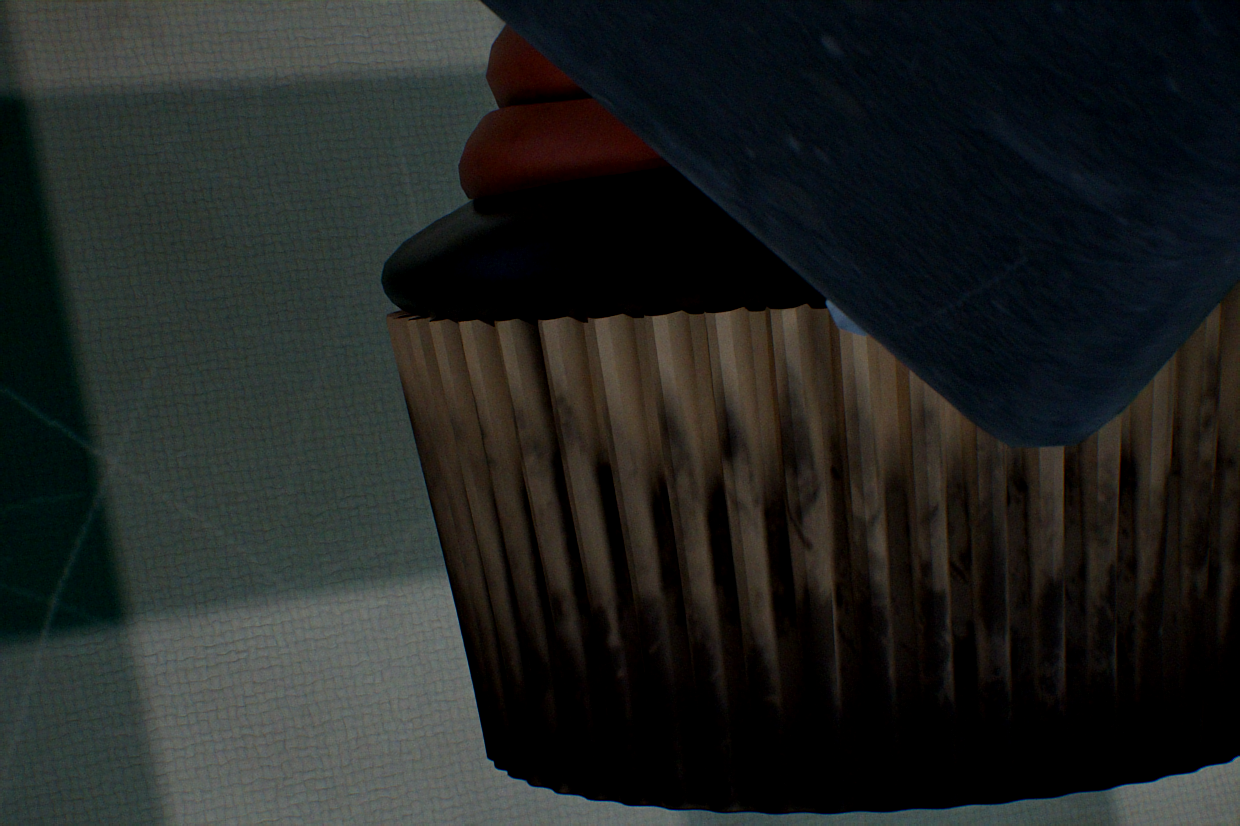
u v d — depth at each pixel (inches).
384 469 9.47
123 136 9.36
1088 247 2.93
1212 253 2.82
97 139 9.31
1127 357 3.16
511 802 9.37
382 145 9.78
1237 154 2.58
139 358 9.18
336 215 9.63
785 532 6.35
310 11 9.79
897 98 2.98
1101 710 6.43
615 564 6.56
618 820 9.53
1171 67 2.53
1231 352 6.49
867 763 6.40
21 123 9.21
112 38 9.43
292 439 9.35
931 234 3.19
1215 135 2.57
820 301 6.21
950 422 6.27
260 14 9.70
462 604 7.14
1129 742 6.50
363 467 9.44
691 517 6.37
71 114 9.29
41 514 8.90
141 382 9.16
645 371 6.41
